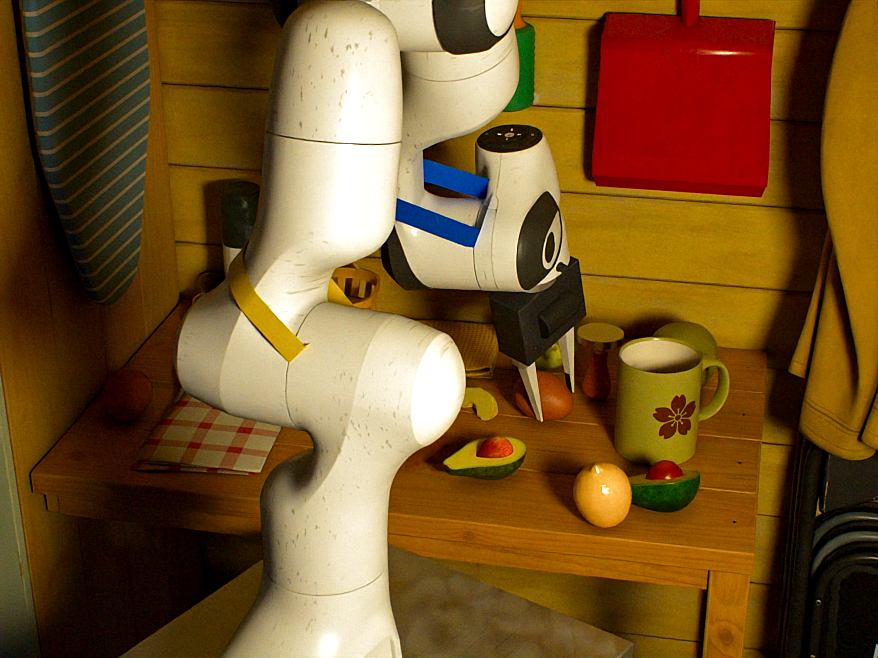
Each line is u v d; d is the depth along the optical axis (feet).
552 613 5.100
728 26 6.218
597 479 5.456
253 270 4.125
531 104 6.481
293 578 4.402
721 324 6.881
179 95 6.957
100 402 6.471
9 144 5.597
